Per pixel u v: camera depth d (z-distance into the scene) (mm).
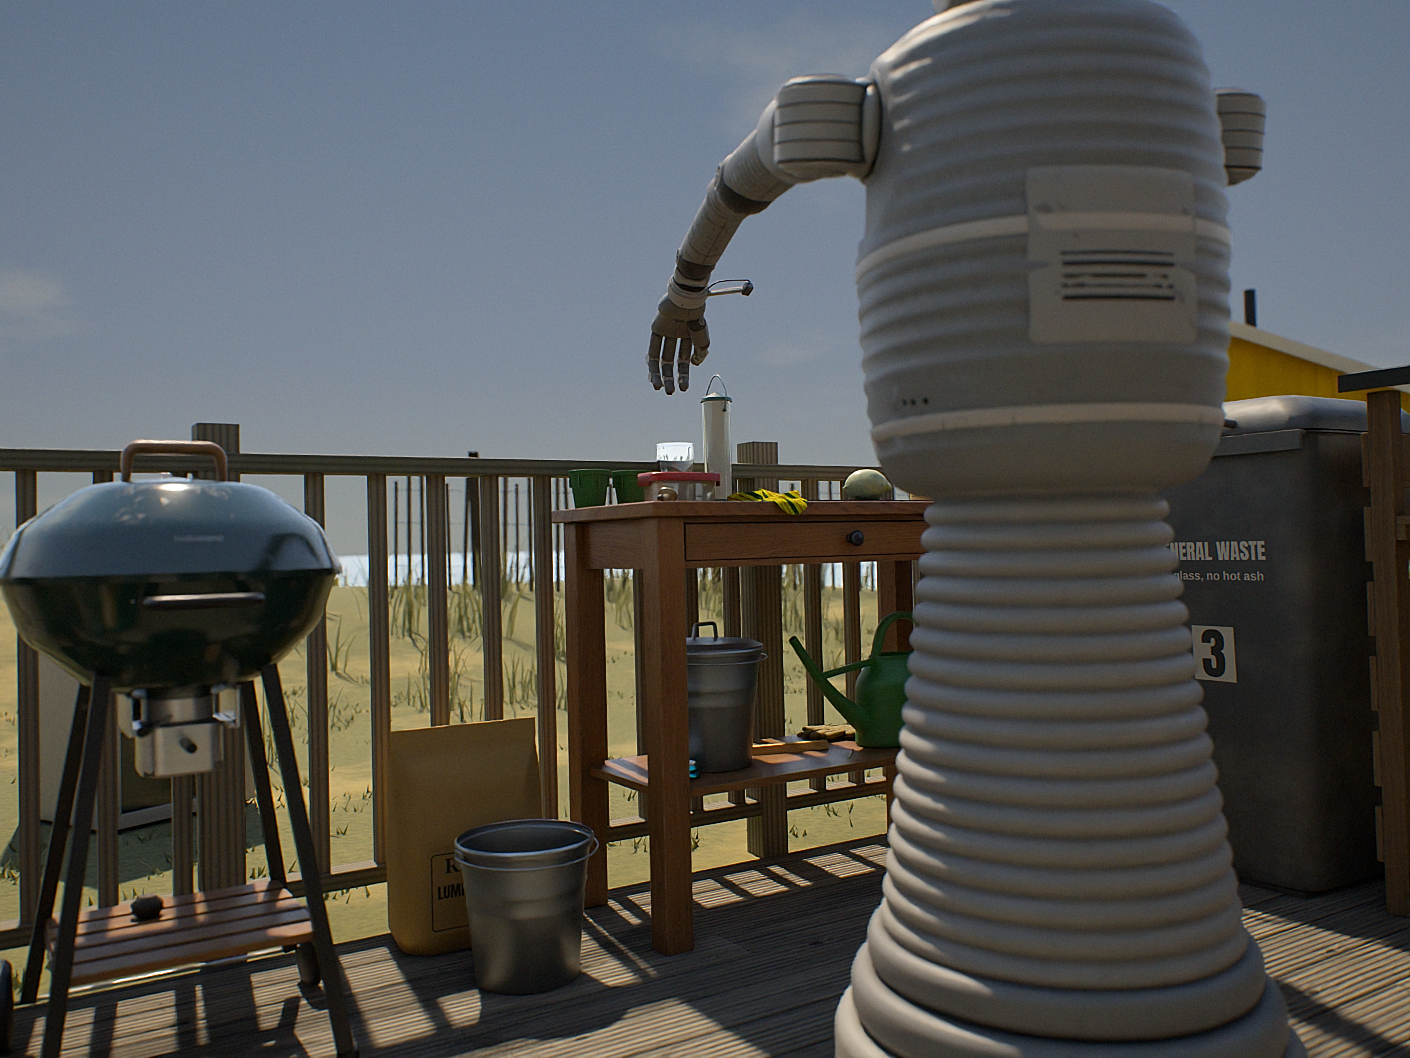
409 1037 1805
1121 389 1344
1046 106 1345
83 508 1600
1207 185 1389
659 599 2144
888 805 2945
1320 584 2352
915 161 1420
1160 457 1378
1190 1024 1300
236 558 1598
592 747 2447
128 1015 1926
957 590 1452
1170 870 1347
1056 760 1357
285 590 1668
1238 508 2446
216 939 1677
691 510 2164
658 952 2155
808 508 2311
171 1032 1849
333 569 1764
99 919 1795
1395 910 2259
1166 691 1394
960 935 1382
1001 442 1366
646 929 2296
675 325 2526
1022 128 1345
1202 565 2525
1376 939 2137
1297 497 2343
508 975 1961
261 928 1730
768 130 1574
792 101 1495
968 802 1409
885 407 1493
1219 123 1446
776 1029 1802
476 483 9531
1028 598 1396
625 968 2077
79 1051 1789
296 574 1666
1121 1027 1288
